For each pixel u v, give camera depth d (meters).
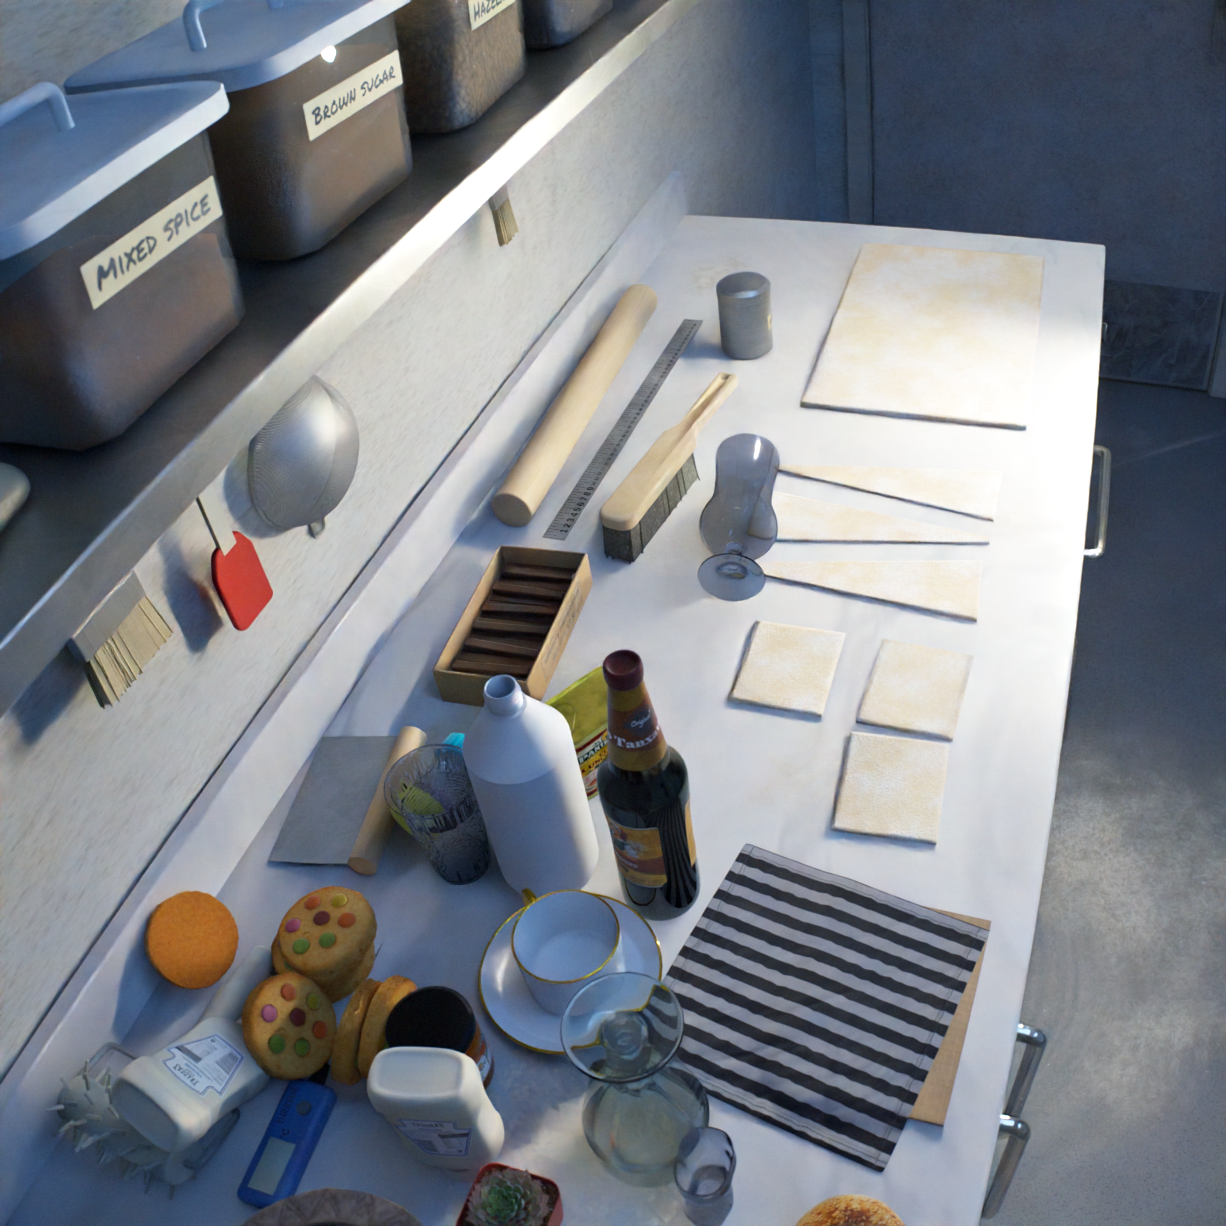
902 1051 0.823
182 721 0.976
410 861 1.020
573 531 1.331
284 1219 0.640
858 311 1.602
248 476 0.996
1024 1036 1.020
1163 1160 1.526
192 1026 0.918
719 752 1.066
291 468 0.999
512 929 0.870
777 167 2.513
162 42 0.722
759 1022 0.862
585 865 0.952
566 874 0.940
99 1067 0.886
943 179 2.764
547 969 0.904
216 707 1.017
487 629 1.182
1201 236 2.601
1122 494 2.619
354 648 1.175
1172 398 2.873
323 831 1.046
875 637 1.146
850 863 0.958
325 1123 0.836
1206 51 2.305
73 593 0.530
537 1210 0.722
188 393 0.633
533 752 0.854
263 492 1.036
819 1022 0.851
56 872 0.853
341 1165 0.816
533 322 1.499
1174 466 2.670
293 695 1.086
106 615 0.819
